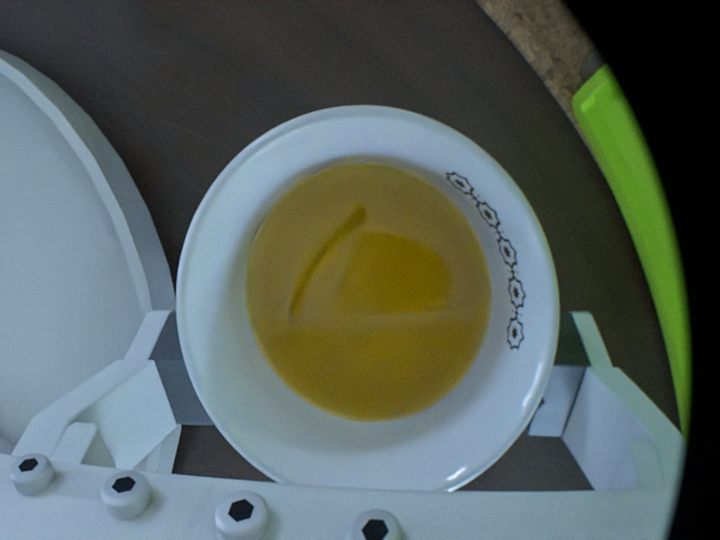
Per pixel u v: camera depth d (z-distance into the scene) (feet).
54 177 0.449
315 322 0.325
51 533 0.215
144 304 0.405
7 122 0.452
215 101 0.403
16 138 0.453
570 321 0.216
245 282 0.337
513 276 0.219
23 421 0.547
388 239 0.287
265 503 0.181
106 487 0.212
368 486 0.274
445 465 0.250
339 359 0.324
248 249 0.324
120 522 0.208
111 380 0.321
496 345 0.250
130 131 0.445
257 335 0.346
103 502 0.212
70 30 0.435
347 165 0.284
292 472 0.290
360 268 0.301
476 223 0.244
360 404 0.325
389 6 0.304
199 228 0.269
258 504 0.181
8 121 0.451
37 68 0.463
